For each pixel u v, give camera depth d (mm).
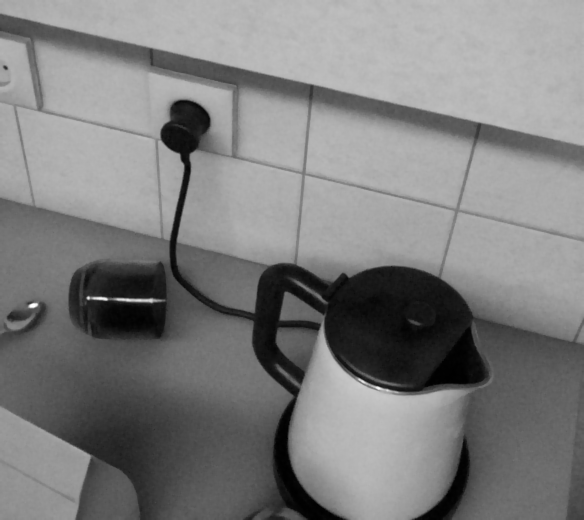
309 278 830
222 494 930
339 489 861
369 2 459
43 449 702
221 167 1011
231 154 980
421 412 779
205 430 971
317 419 834
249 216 1053
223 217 1066
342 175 974
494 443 981
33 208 1139
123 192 1079
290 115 936
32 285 1070
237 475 943
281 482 917
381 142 930
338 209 1010
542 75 463
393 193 974
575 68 455
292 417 910
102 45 935
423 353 772
